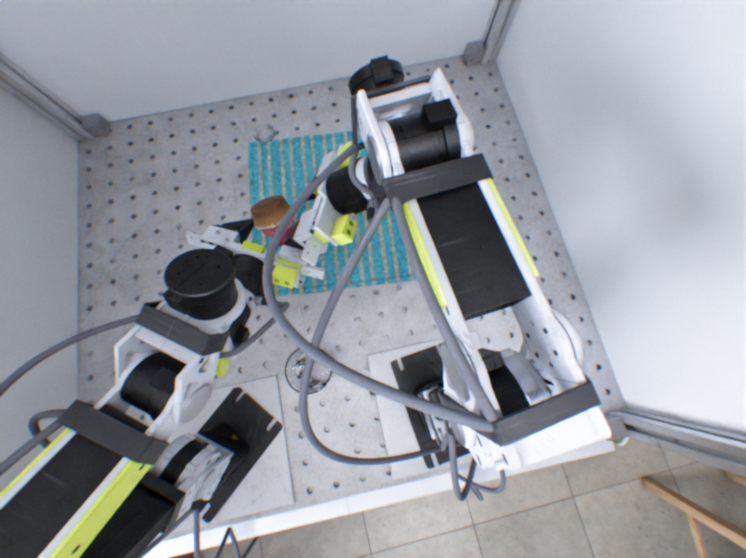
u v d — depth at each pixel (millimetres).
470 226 227
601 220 587
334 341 660
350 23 683
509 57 757
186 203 738
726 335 420
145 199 742
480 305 209
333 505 594
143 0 566
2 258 558
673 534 1307
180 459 444
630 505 1334
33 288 600
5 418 513
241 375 647
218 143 774
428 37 754
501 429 173
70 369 638
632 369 589
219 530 587
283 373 647
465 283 214
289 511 593
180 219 729
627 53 472
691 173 420
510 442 172
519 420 176
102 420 283
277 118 788
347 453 611
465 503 1343
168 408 302
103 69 666
